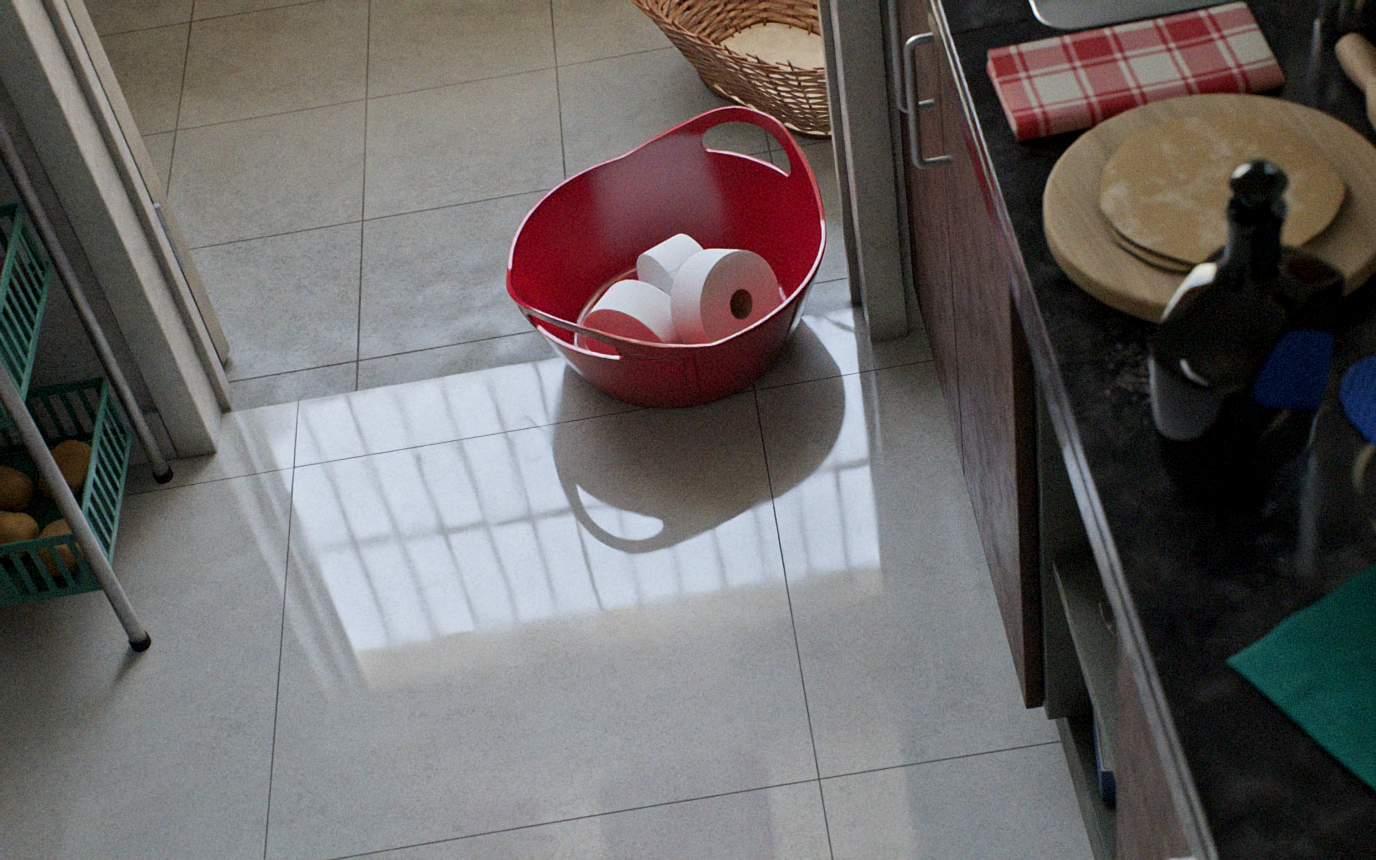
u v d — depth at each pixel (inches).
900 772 83.99
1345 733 43.45
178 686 93.04
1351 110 58.02
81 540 89.47
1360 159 54.34
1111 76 59.67
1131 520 48.55
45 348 98.51
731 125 116.82
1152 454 49.94
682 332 98.76
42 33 87.64
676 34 113.15
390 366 106.42
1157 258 52.58
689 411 100.80
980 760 83.85
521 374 104.51
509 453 100.55
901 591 90.73
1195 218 53.29
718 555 93.81
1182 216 53.42
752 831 83.03
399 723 89.63
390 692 90.94
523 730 88.35
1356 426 49.49
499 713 89.20
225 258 114.86
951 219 78.66
